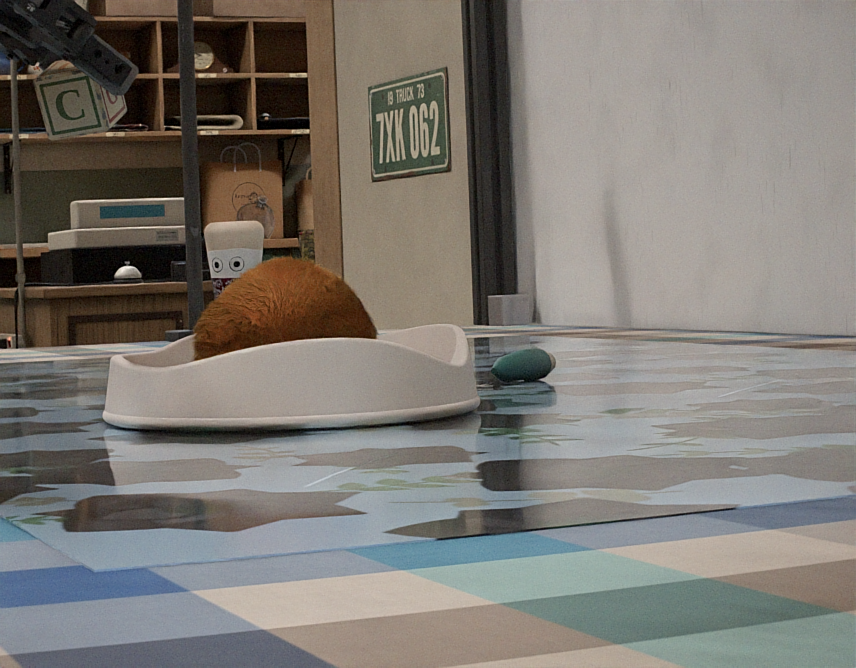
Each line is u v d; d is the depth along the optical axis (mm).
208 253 1469
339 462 766
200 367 922
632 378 1210
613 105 2073
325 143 3253
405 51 2925
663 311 1998
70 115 1163
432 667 374
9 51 1201
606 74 2084
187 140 2147
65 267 5588
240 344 965
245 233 1456
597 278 2149
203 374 921
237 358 916
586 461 733
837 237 1701
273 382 912
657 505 595
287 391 911
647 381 1176
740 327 1868
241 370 915
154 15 7508
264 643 405
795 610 414
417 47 2882
